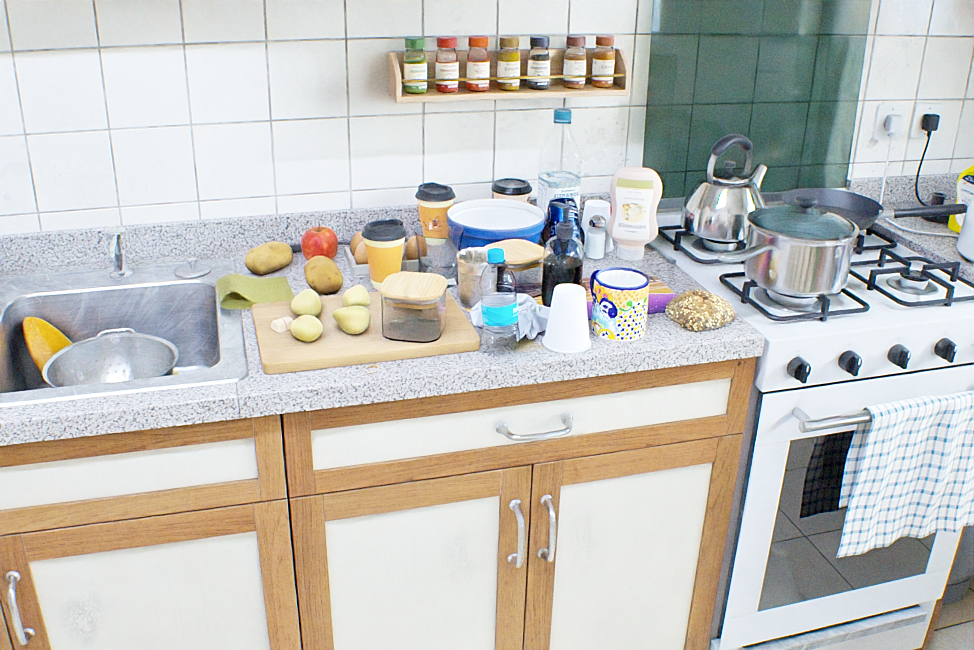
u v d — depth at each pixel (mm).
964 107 2264
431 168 1944
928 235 2082
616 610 1781
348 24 1780
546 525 1636
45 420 1281
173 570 1468
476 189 1991
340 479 1479
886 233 2124
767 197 2151
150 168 1782
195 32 1707
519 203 1889
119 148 1751
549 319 1512
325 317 1553
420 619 1652
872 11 2084
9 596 1357
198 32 1708
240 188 1848
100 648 1489
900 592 1969
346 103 1841
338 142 1867
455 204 1969
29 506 1353
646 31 1954
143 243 1815
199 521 1438
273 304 1595
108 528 1399
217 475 1422
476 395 1488
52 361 1555
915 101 2218
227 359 1447
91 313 1694
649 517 1706
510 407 1523
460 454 1524
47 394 1332
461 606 1666
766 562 1805
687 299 1616
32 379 1681
